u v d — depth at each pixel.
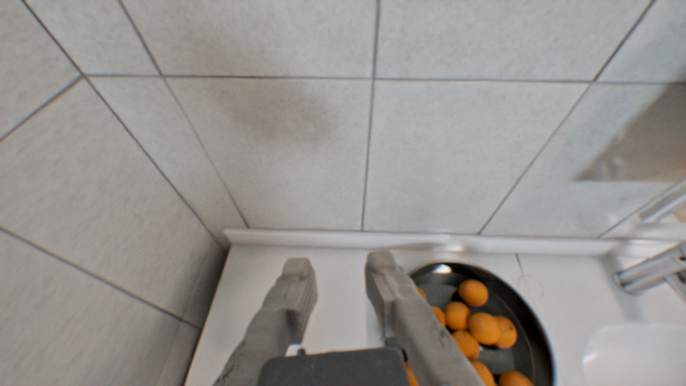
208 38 0.288
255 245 0.635
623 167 0.414
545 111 0.342
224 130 0.385
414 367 0.106
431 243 0.594
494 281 0.533
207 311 0.620
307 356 0.060
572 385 0.465
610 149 0.387
